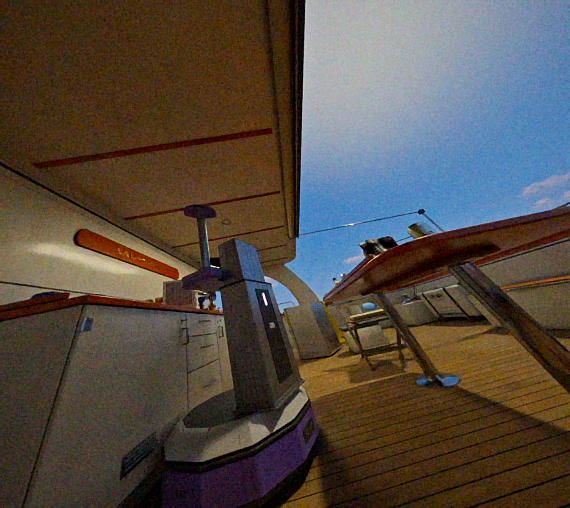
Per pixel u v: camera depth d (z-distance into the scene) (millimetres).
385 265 515
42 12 638
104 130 996
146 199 1496
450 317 2672
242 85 944
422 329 2479
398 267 600
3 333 583
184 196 1553
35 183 1087
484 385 855
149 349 805
